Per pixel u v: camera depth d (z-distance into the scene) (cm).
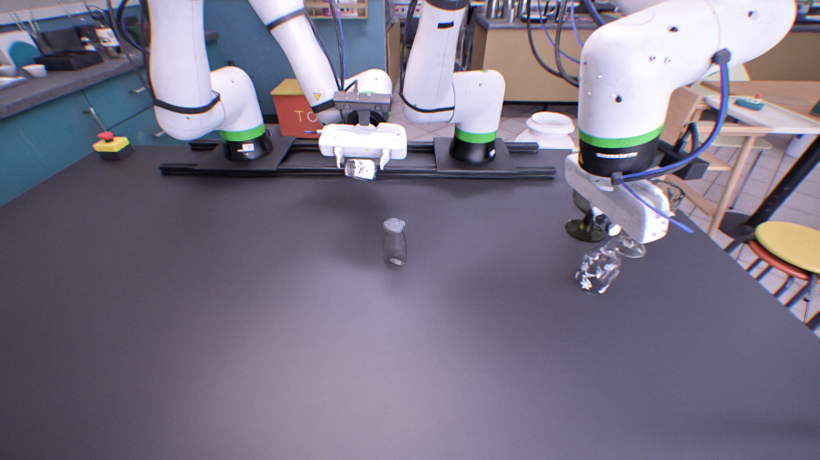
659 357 57.6
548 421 49.5
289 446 46.8
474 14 501.8
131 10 222.9
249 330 61.4
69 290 68.7
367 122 76.0
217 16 282.2
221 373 55.0
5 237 81.7
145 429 48.4
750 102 158.7
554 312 64.9
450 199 95.7
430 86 83.6
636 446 47.0
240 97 94.6
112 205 92.6
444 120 96.1
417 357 57.4
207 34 218.4
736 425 49.2
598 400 51.9
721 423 49.4
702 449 46.7
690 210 224.4
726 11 36.5
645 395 52.5
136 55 168.9
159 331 61.2
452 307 65.7
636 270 73.9
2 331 61.0
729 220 214.0
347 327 62.0
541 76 318.8
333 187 100.5
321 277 71.8
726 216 217.6
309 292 68.6
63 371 55.1
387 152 74.3
